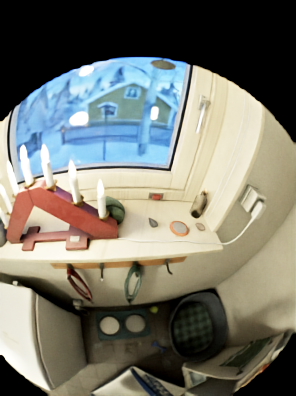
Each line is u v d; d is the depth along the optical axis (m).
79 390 0.465
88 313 1.052
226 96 0.129
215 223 0.373
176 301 1.266
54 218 0.355
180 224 0.387
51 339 0.412
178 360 0.863
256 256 0.733
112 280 0.601
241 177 0.242
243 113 0.118
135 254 0.318
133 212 0.402
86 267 0.444
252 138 0.155
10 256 0.252
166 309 1.208
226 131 0.230
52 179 0.191
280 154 0.150
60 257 0.286
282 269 0.464
